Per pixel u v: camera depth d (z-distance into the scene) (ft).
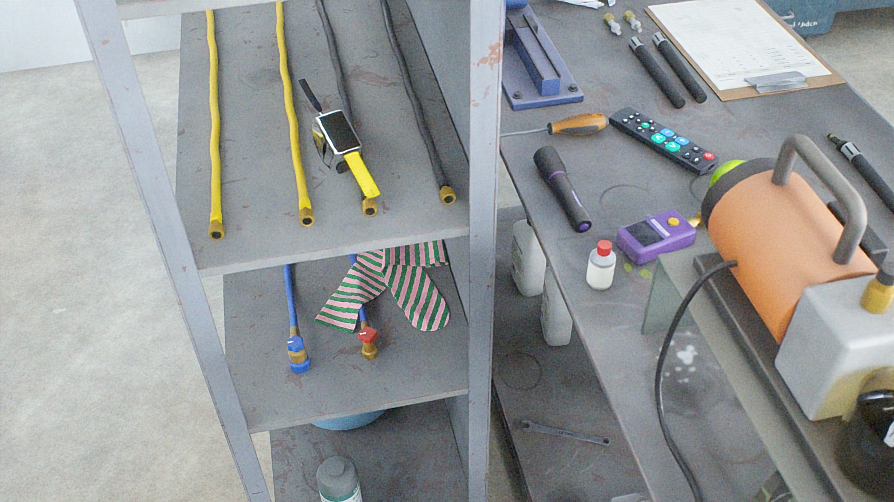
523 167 4.040
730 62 4.683
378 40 4.483
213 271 3.268
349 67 4.290
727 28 4.960
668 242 3.527
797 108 4.370
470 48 2.816
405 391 4.140
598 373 3.141
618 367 3.155
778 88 4.484
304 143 3.823
